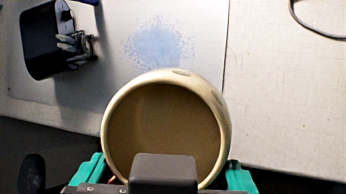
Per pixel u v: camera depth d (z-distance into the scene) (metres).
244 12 0.555
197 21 0.588
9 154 1.230
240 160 0.565
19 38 0.782
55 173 1.904
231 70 0.568
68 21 0.686
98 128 0.688
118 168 0.291
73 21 0.705
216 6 0.573
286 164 0.533
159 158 0.197
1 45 0.817
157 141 0.345
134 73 0.645
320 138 0.509
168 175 0.176
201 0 0.584
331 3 0.496
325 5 0.500
